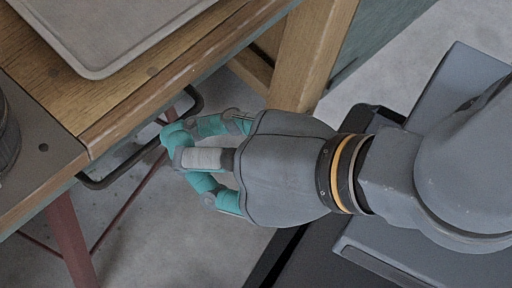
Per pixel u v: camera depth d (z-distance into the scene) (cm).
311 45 153.3
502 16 208.9
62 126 99.3
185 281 184.9
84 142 98.9
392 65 203.2
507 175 59.7
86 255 160.6
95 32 102.7
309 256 161.9
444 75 117.4
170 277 185.0
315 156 67.6
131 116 100.8
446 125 62.3
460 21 207.8
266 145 68.4
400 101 200.5
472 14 208.6
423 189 61.2
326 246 162.7
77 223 147.7
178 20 101.6
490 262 109.8
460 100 116.4
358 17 155.0
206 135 78.7
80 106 100.1
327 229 163.7
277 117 69.9
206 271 185.9
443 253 109.8
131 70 101.9
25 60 101.5
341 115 198.6
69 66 101.6
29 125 99.1
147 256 186.1
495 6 209.6
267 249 169.6
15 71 101.0
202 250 187.2
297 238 162.9
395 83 201.9
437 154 61.1
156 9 104.0
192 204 190.2
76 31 102.6
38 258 184.7
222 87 199.1
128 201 168.8
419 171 61.2
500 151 60.1
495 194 59.6
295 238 162.9
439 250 109.9
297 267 161.1
